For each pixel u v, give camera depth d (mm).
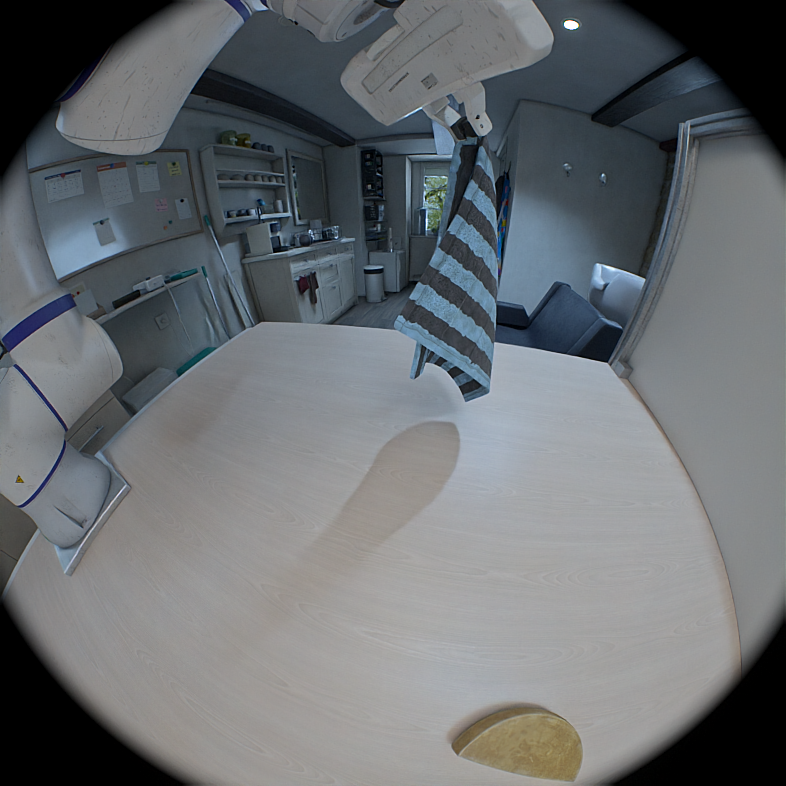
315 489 307
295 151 1696
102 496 213
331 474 327
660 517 221
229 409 434
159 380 997
